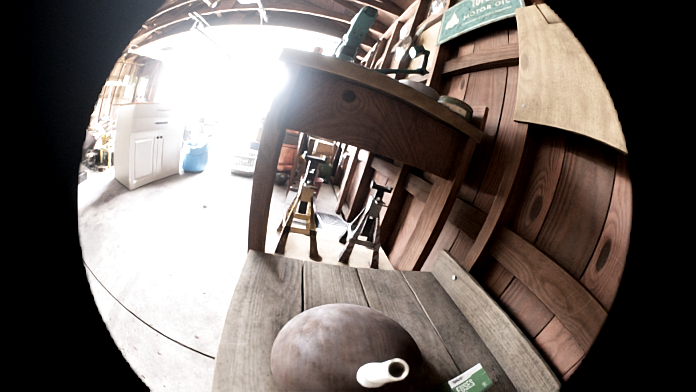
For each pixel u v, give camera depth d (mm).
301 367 159
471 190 592
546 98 225
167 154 1189
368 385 128
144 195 838
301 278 383
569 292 159
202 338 380
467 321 359
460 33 531
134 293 291
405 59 1232
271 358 184
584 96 104
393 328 246
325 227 1185
